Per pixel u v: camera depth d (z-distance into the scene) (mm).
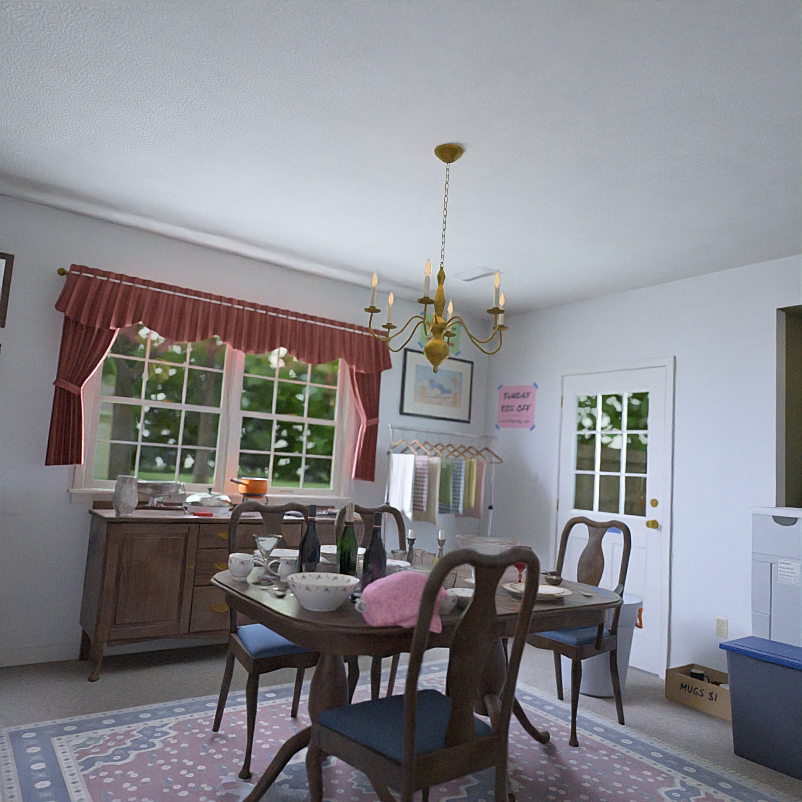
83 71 2364
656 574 4183
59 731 2723
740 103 2295
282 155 2913
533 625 2270
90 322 3699
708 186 2940
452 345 5499
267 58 2216
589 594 2549
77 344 3688
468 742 1783
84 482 3800
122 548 3440
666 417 4241
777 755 2809
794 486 3794
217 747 2671
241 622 3799
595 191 3066
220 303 4150
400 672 3813
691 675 3789
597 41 2021
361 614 1972
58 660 3636
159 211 3686
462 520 5472
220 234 4001
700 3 1834
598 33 1984
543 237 3696
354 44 2112
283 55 2194
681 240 3604
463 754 1764
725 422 3929
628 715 3371
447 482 4832
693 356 4149
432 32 2030
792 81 2153
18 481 3573
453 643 1719
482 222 3535
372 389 4875
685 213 3246
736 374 3908
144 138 2839
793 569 3169
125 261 3963
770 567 3258
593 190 3057
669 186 2965
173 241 4142
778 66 2082
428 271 2414
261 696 3278
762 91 2218
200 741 2716
